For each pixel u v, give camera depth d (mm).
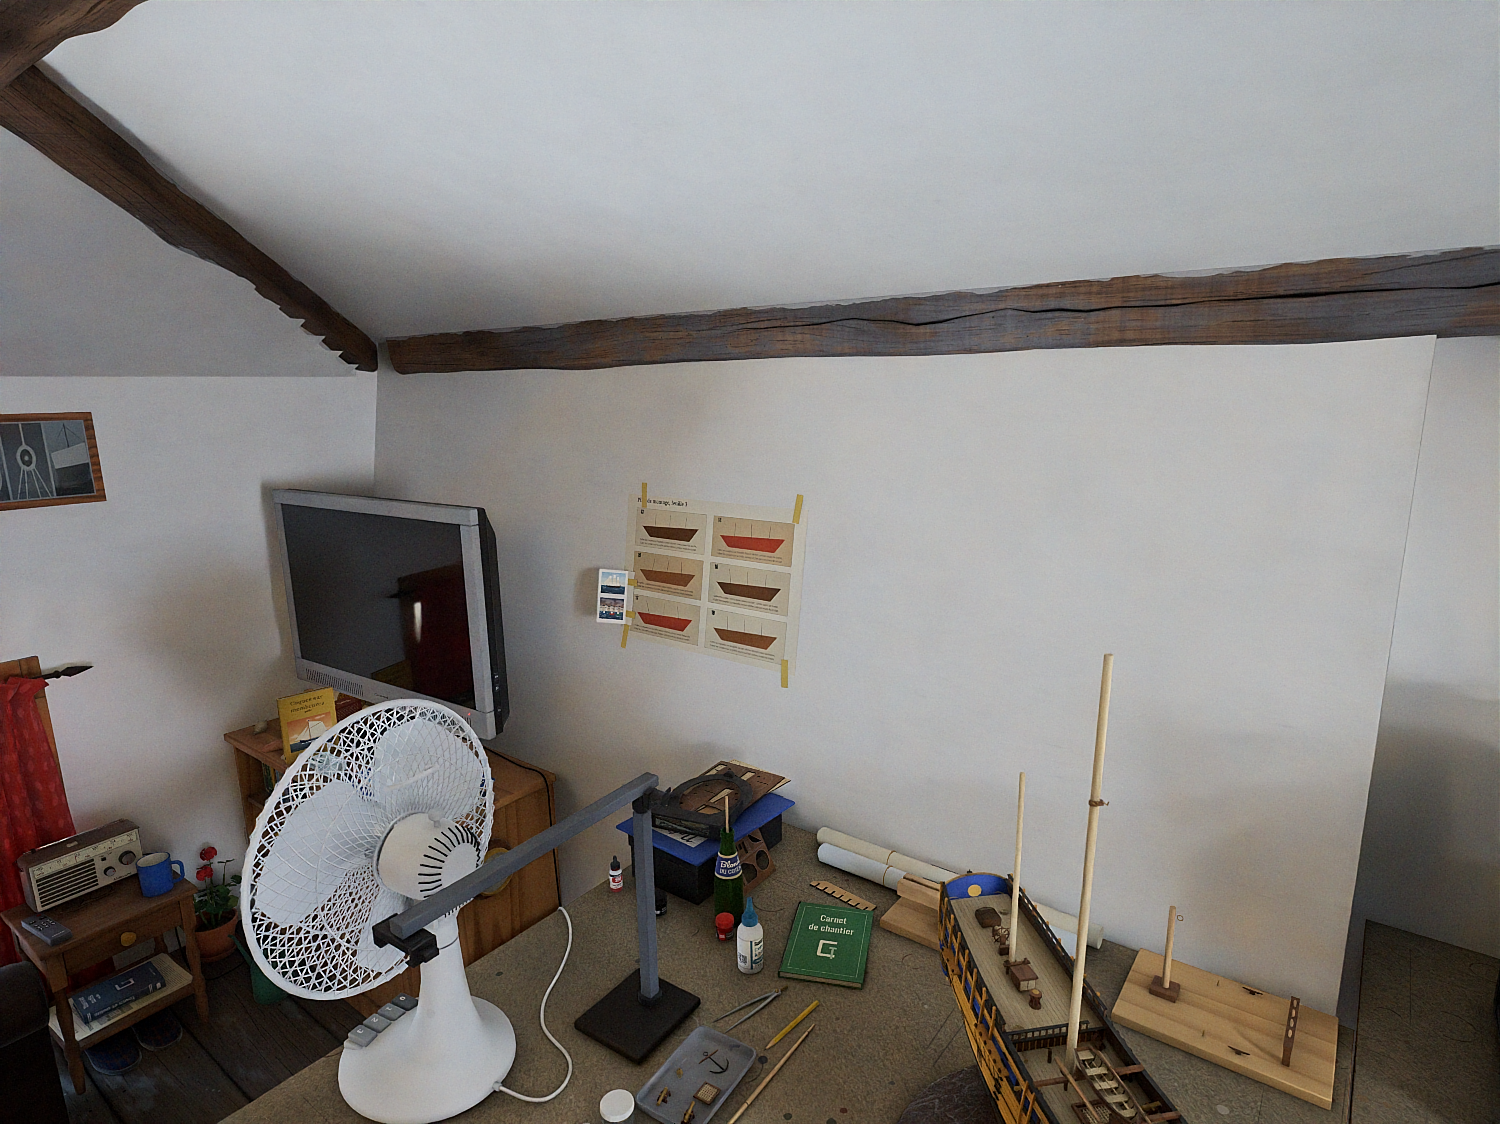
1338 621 1375
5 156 1537
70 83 1402
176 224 1844
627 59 1092
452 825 1213
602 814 1252
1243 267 1407
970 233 1443
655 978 1409
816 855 1880
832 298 1873
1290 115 999
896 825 1871
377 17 1085
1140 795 1564
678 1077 1270
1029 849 1693
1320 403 1381
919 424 1811
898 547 1849
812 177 1331
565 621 2519
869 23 951
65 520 2428
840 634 1945
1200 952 1511
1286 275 1372
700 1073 1284
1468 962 1507
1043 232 1397
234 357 2602
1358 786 1365
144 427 2555
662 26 1014
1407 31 841
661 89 1149
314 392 2940
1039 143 1138
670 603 2261
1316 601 1392
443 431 2869
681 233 1637
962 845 1779
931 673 1810
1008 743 1713
